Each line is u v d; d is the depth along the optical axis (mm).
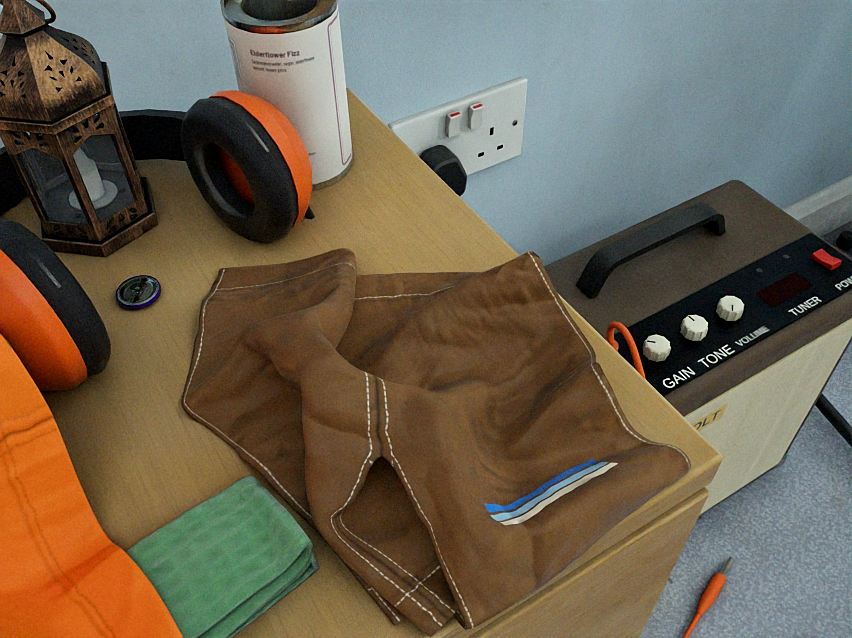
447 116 706
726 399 724
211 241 488
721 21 845
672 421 393
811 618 886
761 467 950
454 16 656
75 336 371
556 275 777
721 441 797
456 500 326
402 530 347
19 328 356
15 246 358
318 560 346
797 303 745
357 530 347
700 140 969
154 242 488
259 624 328
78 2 496
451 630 328
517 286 411
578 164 871
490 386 395
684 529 416
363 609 331
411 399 353
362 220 499
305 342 356
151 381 415
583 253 798
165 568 326
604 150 880
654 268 782
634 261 789
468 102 714
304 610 331
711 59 878
